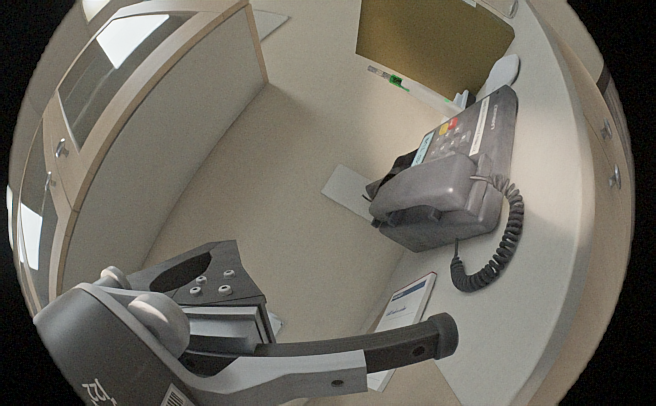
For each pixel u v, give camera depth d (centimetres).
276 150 52.2
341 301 43.9
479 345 11.4
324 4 68.6
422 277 27.2
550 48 12.6
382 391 18.0
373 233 47.4
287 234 47.4
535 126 16.2
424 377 14.4
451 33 35.5
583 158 8.5
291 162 51.4
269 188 49.9
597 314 6.4
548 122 13.7
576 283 6.4
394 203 27.0
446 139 30.7
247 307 6.4
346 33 63.2
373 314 39.9
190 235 47.2
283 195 49.5
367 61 59.7
